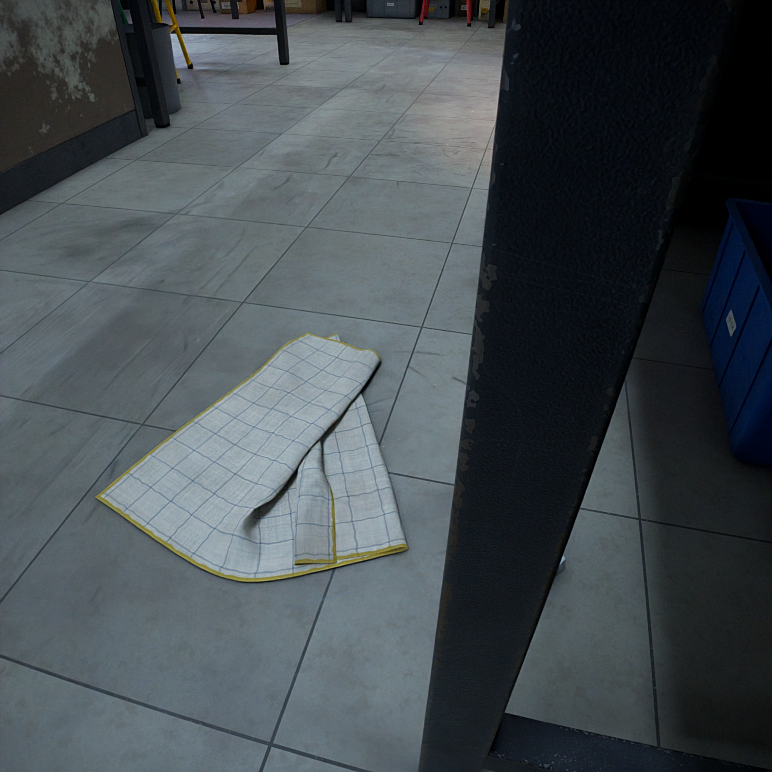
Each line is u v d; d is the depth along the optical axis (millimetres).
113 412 807
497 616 224
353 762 471
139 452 748
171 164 1613
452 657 255
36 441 762
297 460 709
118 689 515
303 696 513
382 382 860
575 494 170
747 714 495
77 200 1415
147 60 1762
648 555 628
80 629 559
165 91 1977
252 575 606
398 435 774
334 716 500
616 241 120
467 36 3424
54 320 991
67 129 1510
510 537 191
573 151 111
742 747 474
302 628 564
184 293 1059
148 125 1929
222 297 1048
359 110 2052
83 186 1490
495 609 221
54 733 483
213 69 2658
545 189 117
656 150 107
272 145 1738
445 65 2707
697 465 731
